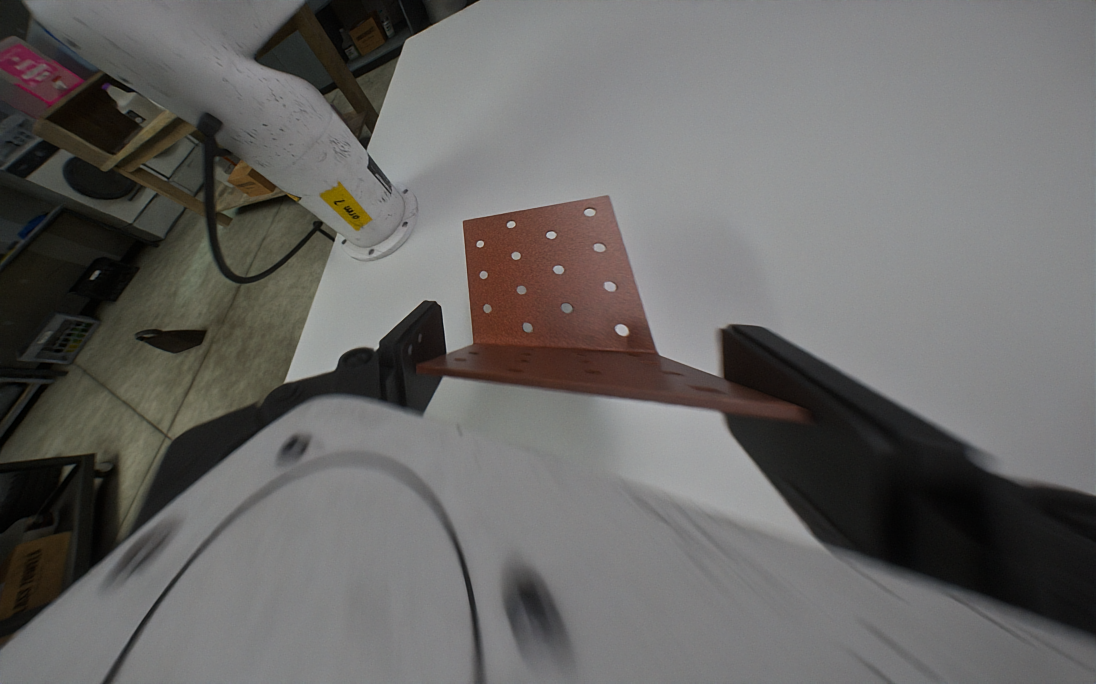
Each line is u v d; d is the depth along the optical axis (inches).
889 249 5.49
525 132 12.15
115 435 62.28
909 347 4.82
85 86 61.79
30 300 107.56
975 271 4.89
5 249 103.81
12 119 95.60
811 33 8.39
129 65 5.55
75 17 4.87
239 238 85.41
